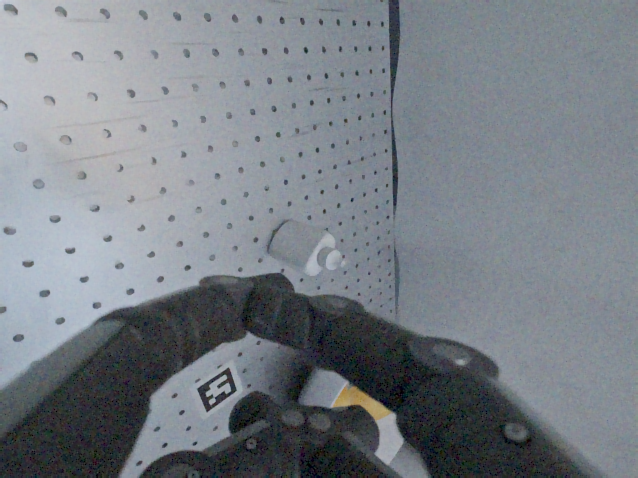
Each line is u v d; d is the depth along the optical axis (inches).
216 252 12.65
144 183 10.40
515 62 12.84
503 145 14.17
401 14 16.02
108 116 9.36
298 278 15.88
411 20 15.76
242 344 14.58
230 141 11.94
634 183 11.52
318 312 3.32
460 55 14.43
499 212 15.44
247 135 12.32
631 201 11.79
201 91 10.86
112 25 8.93
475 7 13.58
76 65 8.64
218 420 14.73
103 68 9.02
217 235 12.50
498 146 14.34
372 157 17.33
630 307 12.61
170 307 2.82
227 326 3.37
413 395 2.45
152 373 2.39
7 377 9.27
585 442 15.92
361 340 2.92
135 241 10.63
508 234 15.30
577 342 14.98
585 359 14.94
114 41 9.04
